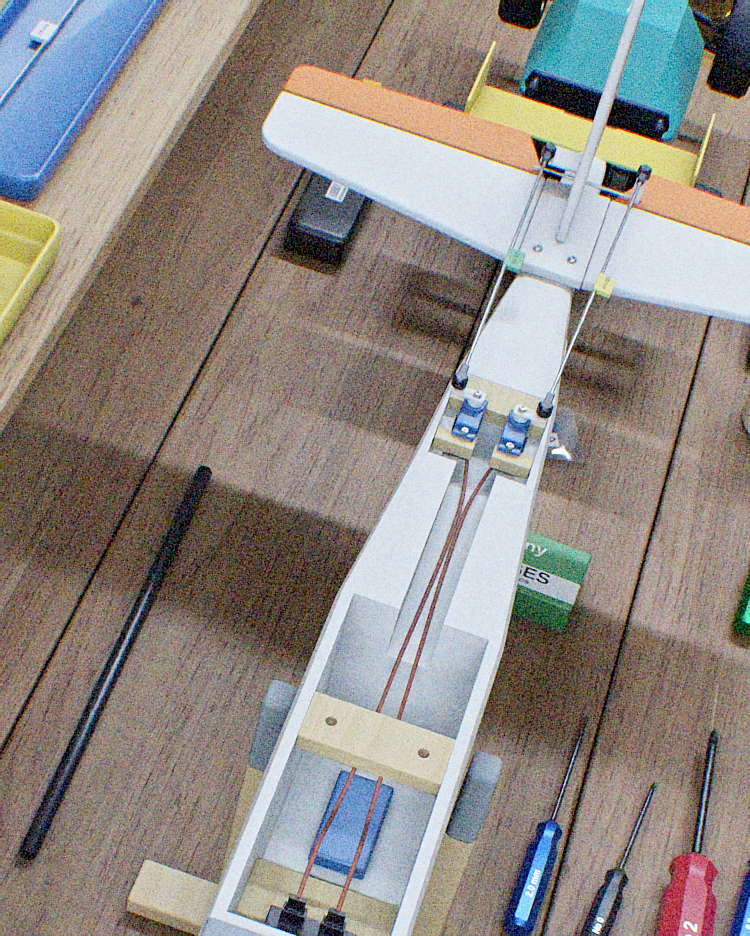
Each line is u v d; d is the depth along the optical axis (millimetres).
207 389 1484
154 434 1446
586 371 1569
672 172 1424
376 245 1619
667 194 1335
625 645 1399
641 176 1302
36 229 1069
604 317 1613
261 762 1088
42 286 1061
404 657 1067
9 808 1229
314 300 1565
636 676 1383
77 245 1085
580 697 1363
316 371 1516
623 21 1533
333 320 1554
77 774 1253
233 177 1640
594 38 1534
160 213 1597
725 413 1567
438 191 1294
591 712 1356
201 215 1604
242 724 1300
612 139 1447
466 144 1331
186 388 1481
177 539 1376
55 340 1059
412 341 1555
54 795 1229
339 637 1050
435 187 1296
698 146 1779
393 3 1835
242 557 1388
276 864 1038
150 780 1260
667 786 1329
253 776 1102
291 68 1746
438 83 1770
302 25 1788
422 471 1128
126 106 1167
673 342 1608
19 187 1090
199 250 1578
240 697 1313
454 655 1053
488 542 1096
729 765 1349
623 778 1326
